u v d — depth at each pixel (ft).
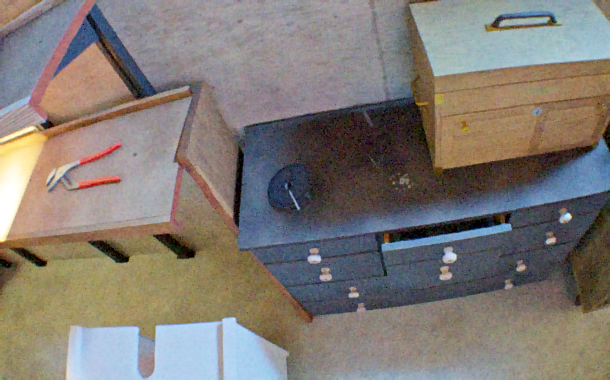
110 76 3.279
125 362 3.617
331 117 3.684
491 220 3.018
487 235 2.833
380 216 3.050
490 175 2.980
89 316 6.174
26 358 5.972
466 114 2.525
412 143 3.321
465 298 4.939
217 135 3.452
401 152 3.302
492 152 2.871
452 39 2.390
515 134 2.685
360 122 3.572
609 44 2.064
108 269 6.604
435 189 3.047
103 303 6.251
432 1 2.647
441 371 4.518
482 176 2.995
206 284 6.006
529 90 2.318
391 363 4.750
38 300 6.629
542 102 2.406
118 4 2.669
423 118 3.259
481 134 2.691
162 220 2.667
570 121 2.541
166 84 3.414
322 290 4.185
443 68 2.276
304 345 5.163
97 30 2.687
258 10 2.829
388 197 3.117
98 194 2.971
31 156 3.558
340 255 3.436
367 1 2.769
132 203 2.822
